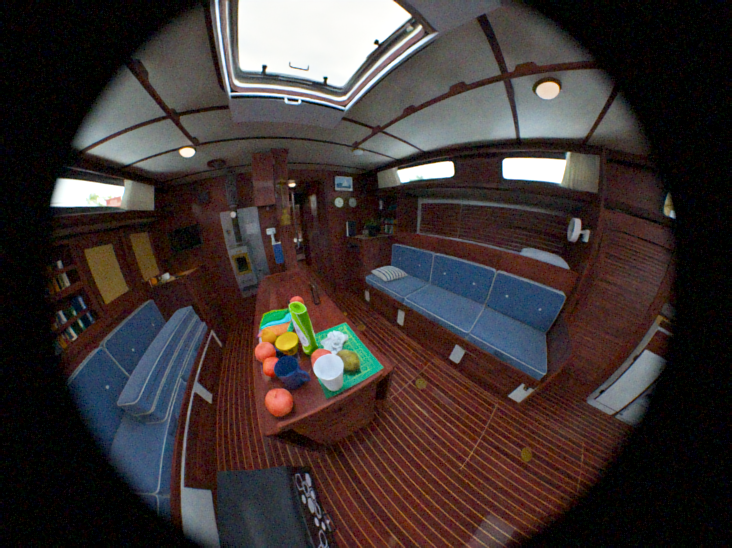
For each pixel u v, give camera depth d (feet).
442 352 3.664
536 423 1.046
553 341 1.638
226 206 3.925
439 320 3.655
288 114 1.621
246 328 5.014
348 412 1.359
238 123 1.492
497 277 3.274
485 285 3.640
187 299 2.810
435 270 5.177
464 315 3.531
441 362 3.595
